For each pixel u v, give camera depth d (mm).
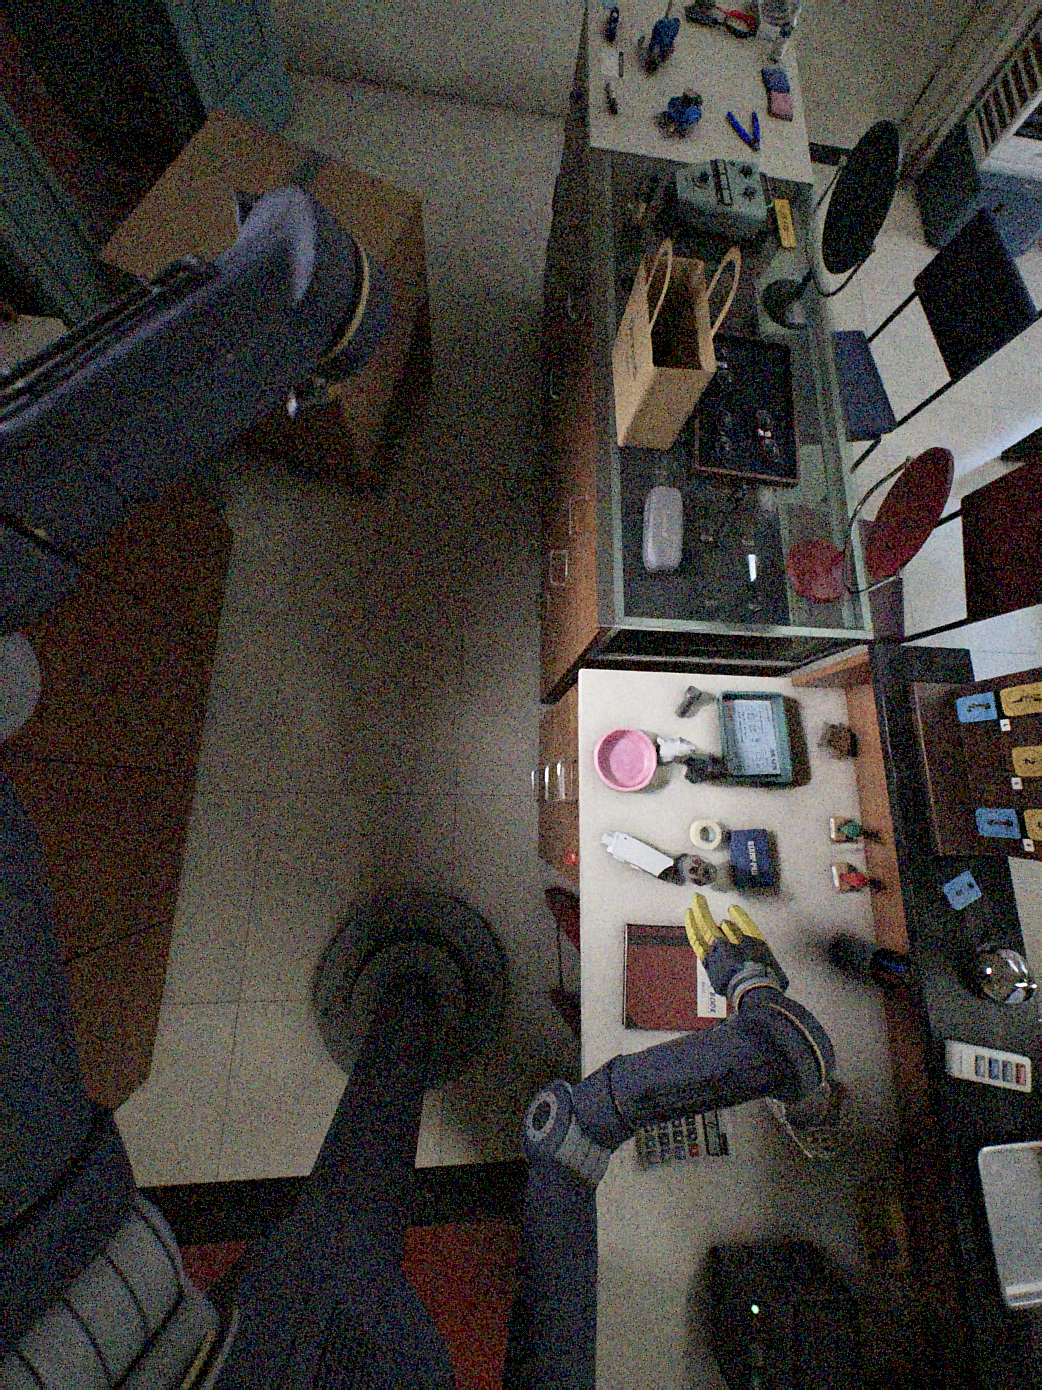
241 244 312
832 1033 940
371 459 1782
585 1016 894
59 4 1690
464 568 1862
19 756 908
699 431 1017
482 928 1562
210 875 1543
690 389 857
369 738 1689
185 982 1475
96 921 1125
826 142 2620
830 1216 874
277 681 1691
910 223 2566
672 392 862
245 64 1942
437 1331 525
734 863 972
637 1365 795
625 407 949
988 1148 687
